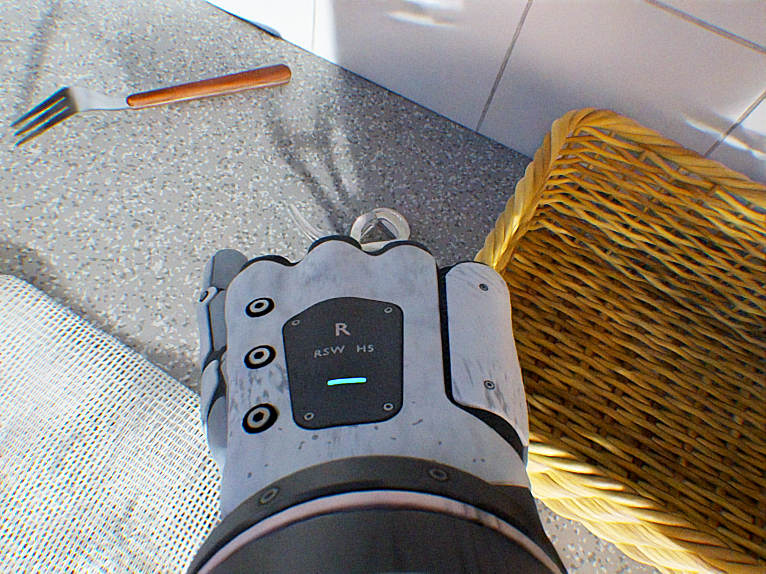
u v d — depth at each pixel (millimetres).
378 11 430
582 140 369
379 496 76
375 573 63
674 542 268
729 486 369
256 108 457
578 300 414
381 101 480
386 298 151
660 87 381
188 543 317
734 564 248
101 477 320
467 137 476
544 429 371
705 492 366
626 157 369
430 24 419
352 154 451
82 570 300
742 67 350
